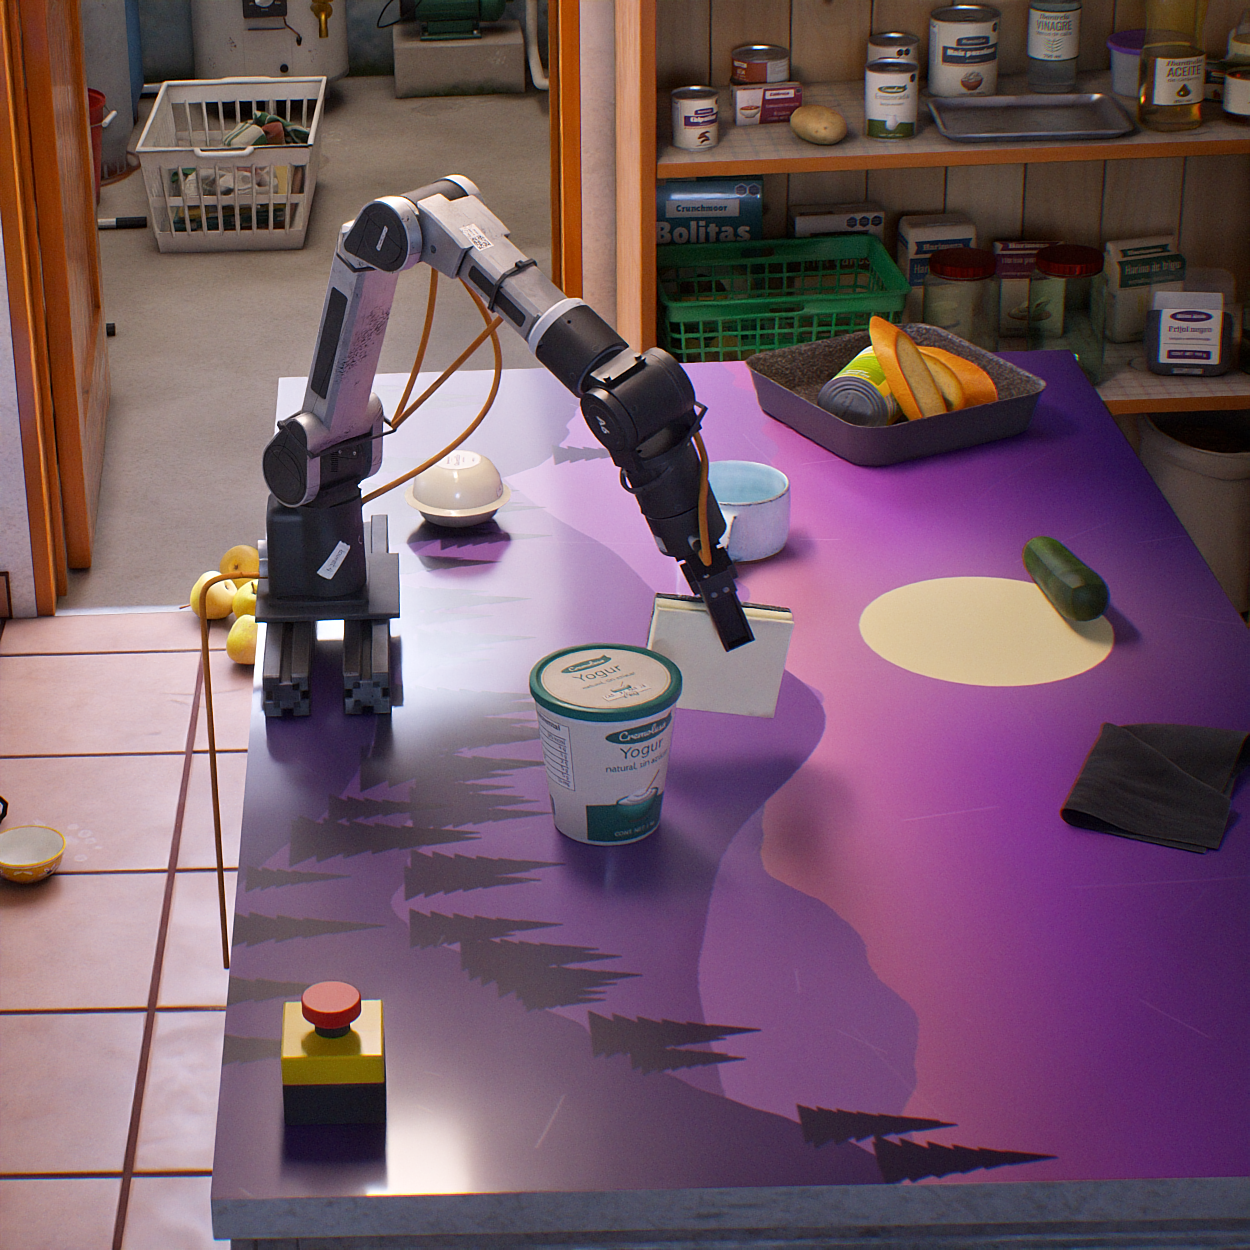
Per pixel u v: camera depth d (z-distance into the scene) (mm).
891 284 4141
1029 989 2021
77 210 5131
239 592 4606
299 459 2498
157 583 4806
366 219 2335
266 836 2273
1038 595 2602
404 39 7532
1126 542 2697
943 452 2919
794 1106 1908
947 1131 1874
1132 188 4357
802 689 2457
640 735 2184
